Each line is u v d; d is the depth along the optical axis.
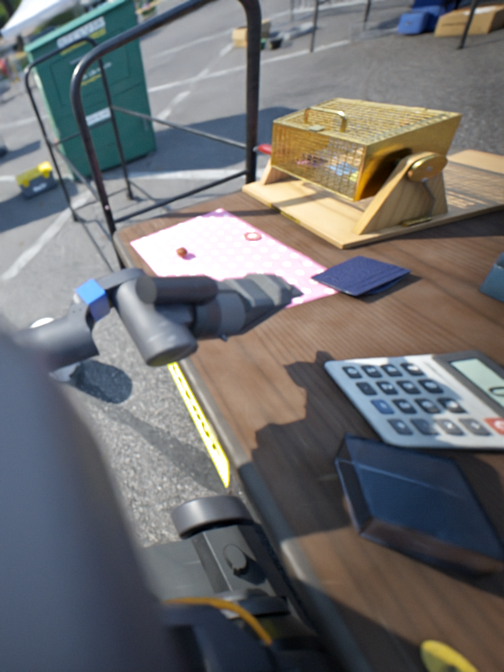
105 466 0.102
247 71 0.773
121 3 2.097
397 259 0.518
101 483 0.078
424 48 2.258
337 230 0.592
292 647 0.326
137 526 0.878
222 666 0.245
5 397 0.054
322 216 0.633
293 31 3.770
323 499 0.346
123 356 1.314
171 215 0.869
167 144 2.792
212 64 4.200
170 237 0.797
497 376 0.351
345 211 0.619
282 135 0.669
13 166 4.320
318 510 0.341
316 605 0.296
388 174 0.524
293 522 0.342
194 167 2.285
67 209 2.603
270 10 5.312
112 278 0.391
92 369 1.327
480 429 0.329
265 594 0.382
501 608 0.259
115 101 2.491
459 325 0.416
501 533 0.285
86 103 2.511
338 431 0.384
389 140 0.491
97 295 0.383
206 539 0.675
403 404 0.368
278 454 0.390
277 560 0.730
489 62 1.831
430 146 0.493
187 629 0.262
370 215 0.544
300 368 0.453
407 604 0.277
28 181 3.024
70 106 2.531
